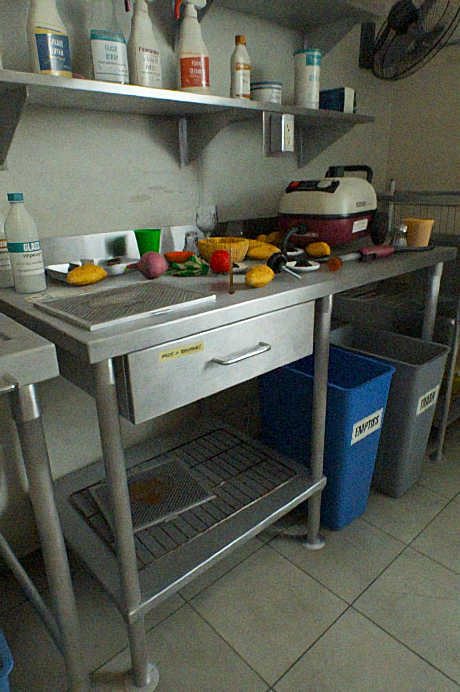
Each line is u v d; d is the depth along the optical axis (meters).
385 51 1.909
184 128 1.514
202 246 1.348
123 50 1.114
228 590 1.373
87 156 1.339
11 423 1.376
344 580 1.399
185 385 0.941
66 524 1.284
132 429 1.686
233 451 1.611
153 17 1.372
